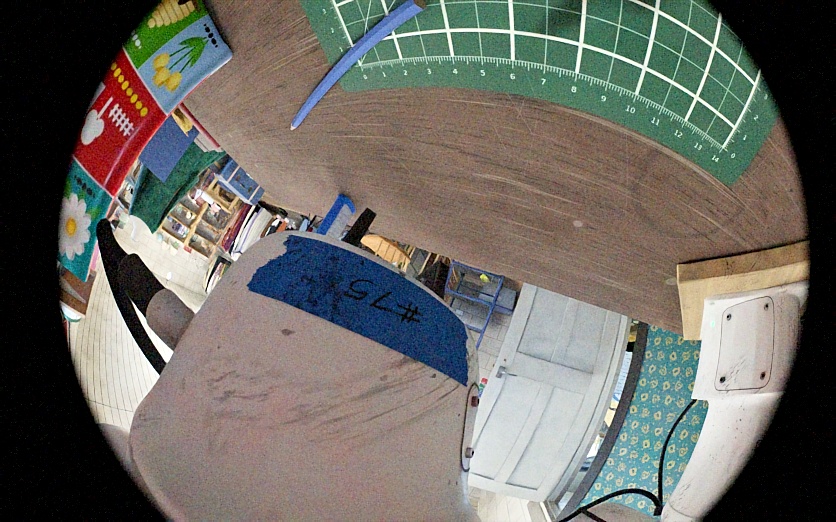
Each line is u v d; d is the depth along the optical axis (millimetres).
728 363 52
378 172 187
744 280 50
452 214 202
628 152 75
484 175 141
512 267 248
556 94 70
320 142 173
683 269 100
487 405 1409
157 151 482
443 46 70
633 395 448
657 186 78
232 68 97
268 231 4029
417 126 124
